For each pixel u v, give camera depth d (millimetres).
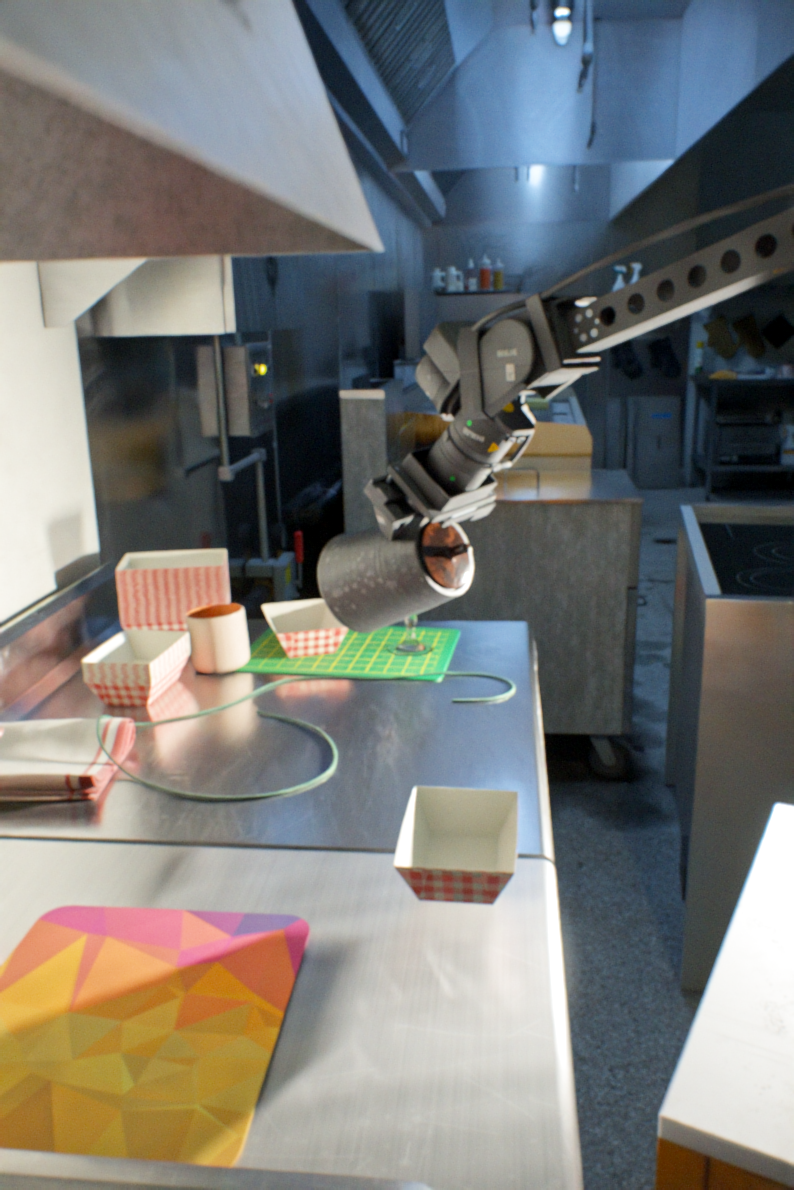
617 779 3025
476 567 2855
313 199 227
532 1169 559
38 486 1389
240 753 1107
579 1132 1724
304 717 1203
